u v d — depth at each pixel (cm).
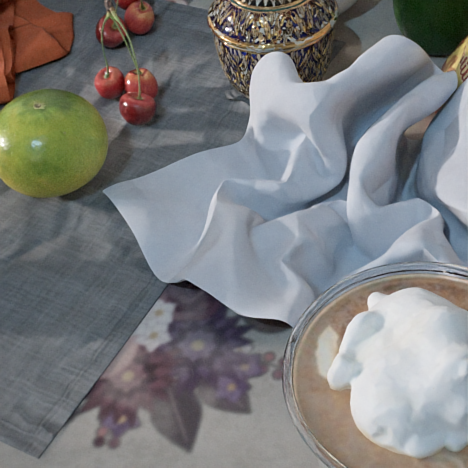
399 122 48.8
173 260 50.3
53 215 54.2
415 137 57.1
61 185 52.4
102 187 55.6
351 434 29.1
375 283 33.5
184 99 61.4
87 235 52.8
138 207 52.5
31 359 46.6
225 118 59.6
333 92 48.8
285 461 41.6
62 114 51.7
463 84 50.0
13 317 48.7
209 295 49.0
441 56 63.1
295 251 46.1
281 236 47.1
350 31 66.0
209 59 64.6
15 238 53.0
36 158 51.1
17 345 47.3
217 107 60.5
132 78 60.0
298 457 41.7
